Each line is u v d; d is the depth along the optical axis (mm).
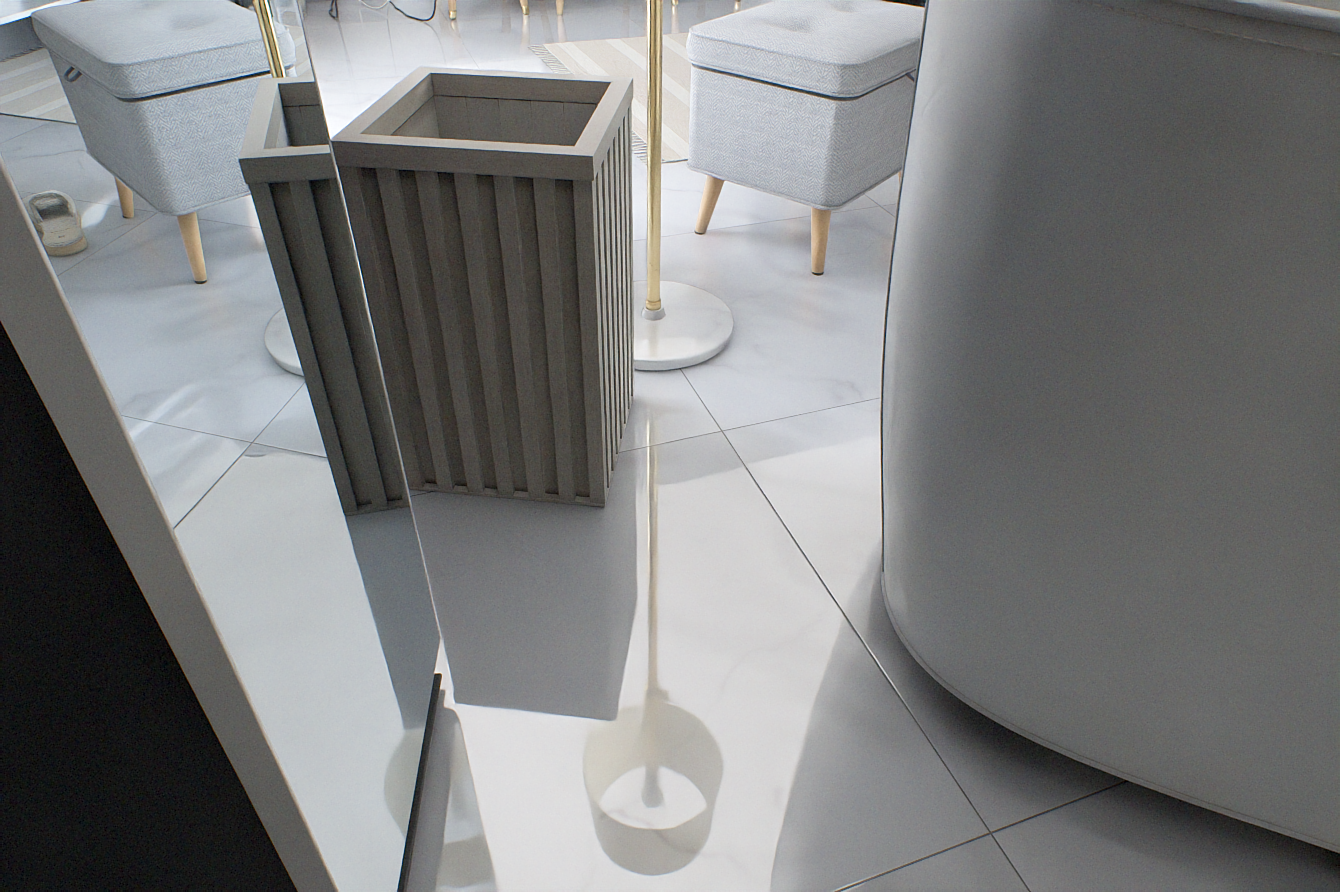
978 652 761
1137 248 479
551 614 951
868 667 903
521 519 1068
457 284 927
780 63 1397
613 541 1041
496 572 998
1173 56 425
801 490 1119
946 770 813
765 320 1453
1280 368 470
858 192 1527
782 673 895
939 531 717
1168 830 771
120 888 521
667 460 1162
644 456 1167
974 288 576
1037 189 508
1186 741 691
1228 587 567
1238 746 669
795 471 1148
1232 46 408
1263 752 662
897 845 756
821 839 759
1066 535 612
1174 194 454
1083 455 566
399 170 856
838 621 950
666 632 935
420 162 835
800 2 1594
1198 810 786
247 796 472
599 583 988
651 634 932
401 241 892
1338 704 595
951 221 581
